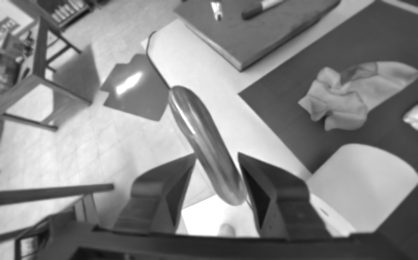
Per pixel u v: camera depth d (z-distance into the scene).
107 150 1.305
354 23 0.288
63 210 0.969
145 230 0.054
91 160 1.308
